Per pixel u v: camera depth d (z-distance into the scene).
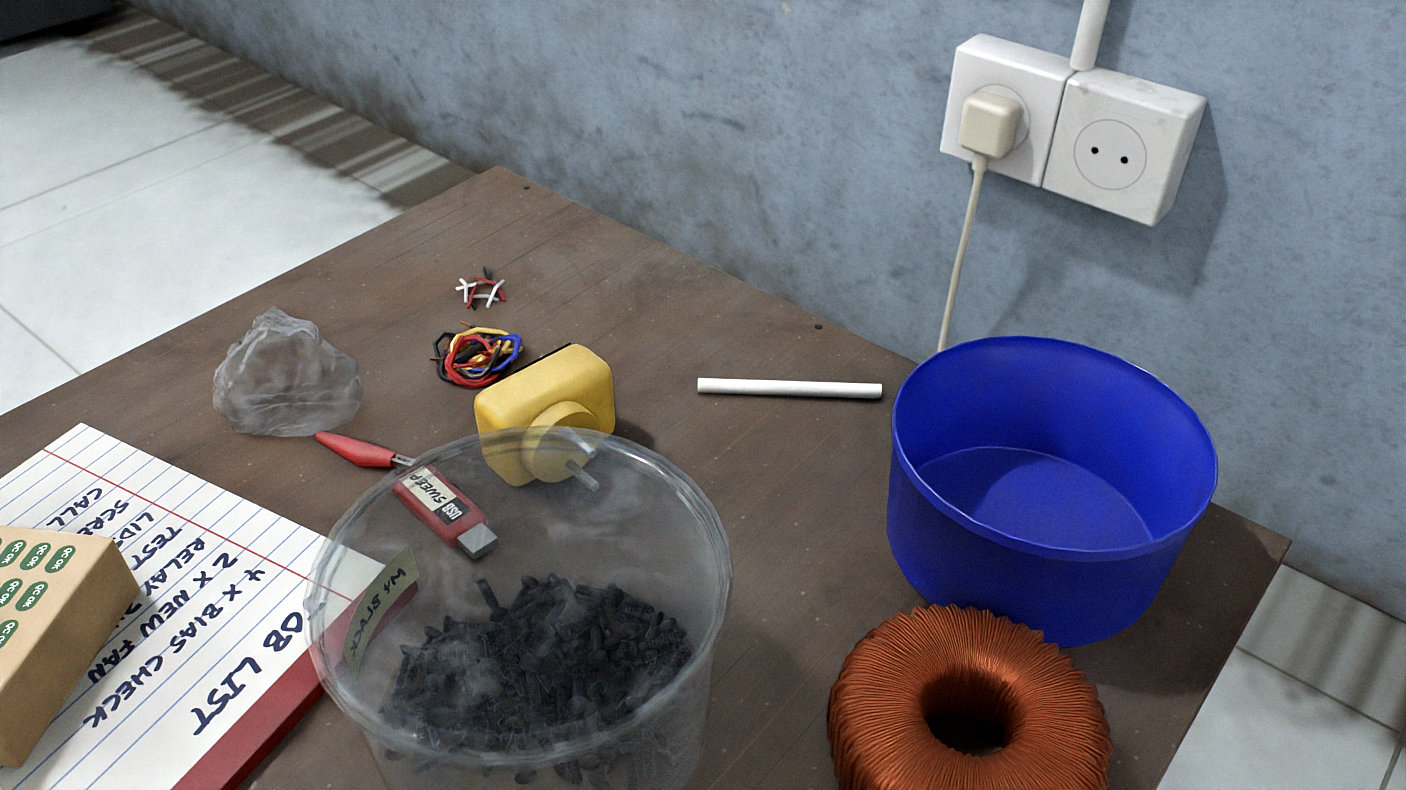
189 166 1.389
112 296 1.172
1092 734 0.347
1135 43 0.750
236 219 1.291
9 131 1.463
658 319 0.574
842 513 0.467
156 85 1.571
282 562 0.437
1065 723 0.349
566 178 1.257
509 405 0.455
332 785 0.371
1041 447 0.491
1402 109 0.664
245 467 0.489
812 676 0.405
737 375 0.538
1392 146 0.678
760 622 0.423
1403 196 0.688
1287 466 0.839
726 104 1.032
